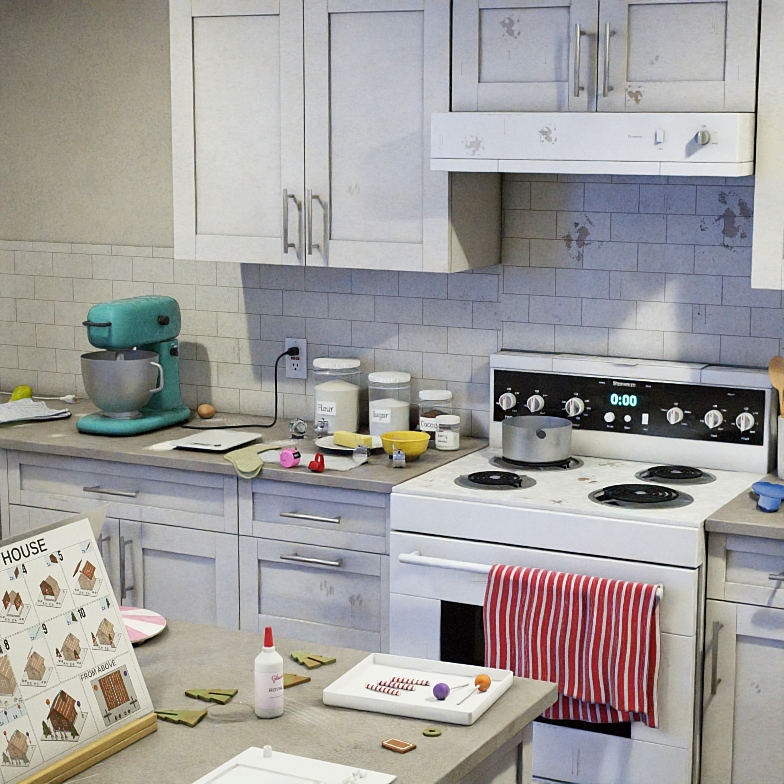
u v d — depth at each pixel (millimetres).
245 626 4371
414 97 4229
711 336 4293
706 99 3881
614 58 3967
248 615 4361
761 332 4232
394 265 4315
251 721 2488
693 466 4285
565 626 3784
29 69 5165
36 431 4717
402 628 4069
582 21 3990
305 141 4381
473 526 3949
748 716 3783
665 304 4336
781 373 4085
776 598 3704
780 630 3711
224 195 4529
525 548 3896
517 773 2620
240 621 4376
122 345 4636
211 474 4350
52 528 2484
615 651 3736
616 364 4340
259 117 4444
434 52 4177
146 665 2738
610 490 3965
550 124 3938
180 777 2280
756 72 3828
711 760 3830
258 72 4425
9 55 5192
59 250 5207
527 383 4460
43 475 4617
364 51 4274
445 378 4659
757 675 3759
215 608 4416
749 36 3815
